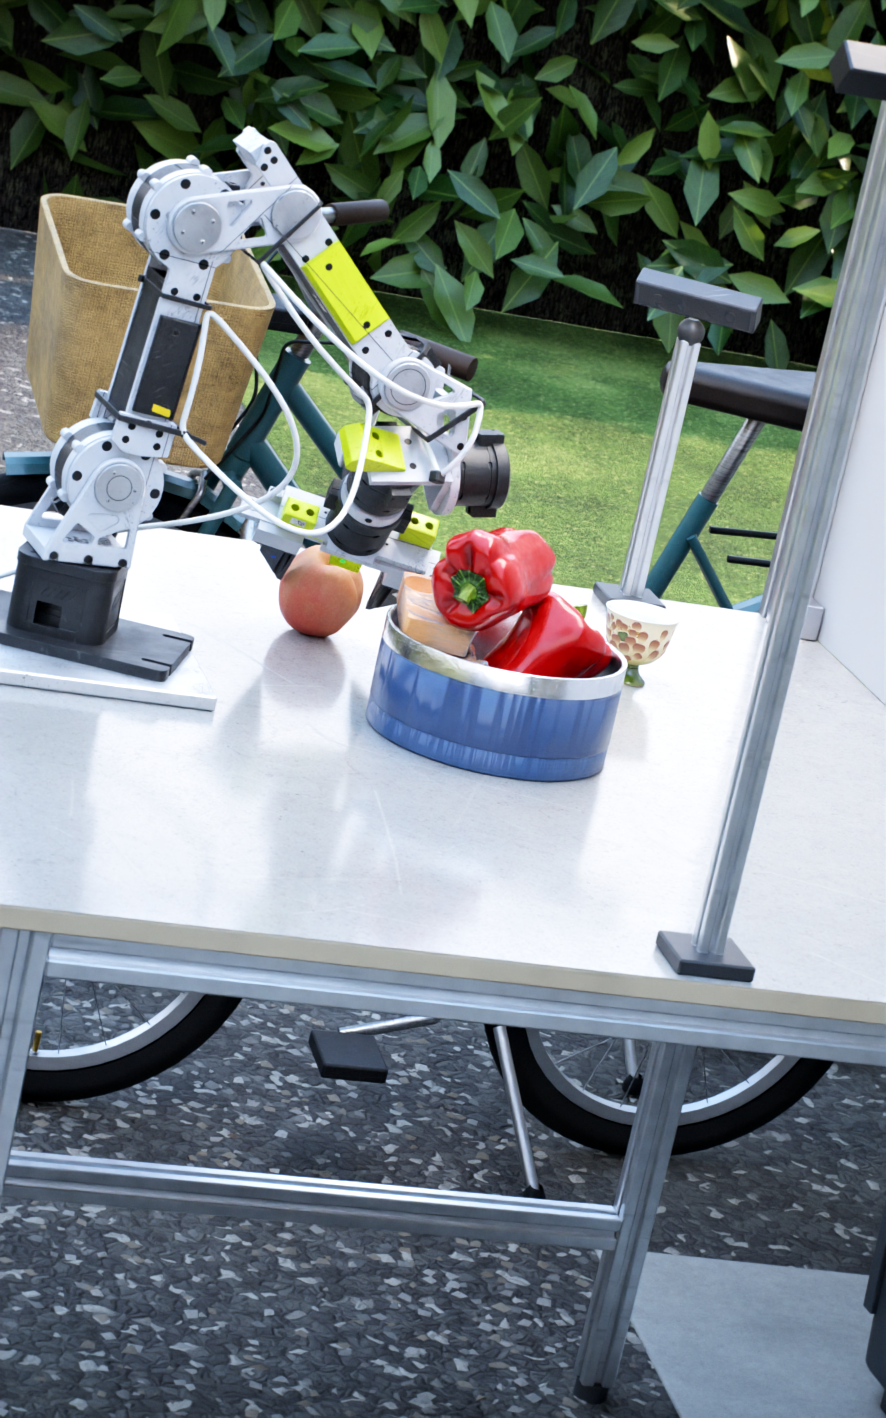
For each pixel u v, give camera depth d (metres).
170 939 2.644
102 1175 3.846
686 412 9.477
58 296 4.472
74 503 3.135
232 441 4.723
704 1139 4.751
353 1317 4.152
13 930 2.625
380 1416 3.941
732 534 4.959
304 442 8.241
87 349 4.465
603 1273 4.049
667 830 3.090
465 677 3.112
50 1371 3.882
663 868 2.992
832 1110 5.061
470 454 3.264
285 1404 3.922
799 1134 4.953
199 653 3.297
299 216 3.112
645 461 8.805
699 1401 4.122
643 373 9.860
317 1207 3.925
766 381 4.800
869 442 3.741
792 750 3.399
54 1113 4.510
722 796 3.216
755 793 2.748
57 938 2.634
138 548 3.594
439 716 3.127
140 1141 4.485
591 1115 4.703
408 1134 4.677
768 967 2.817
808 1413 4.151
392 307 10.008
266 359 9.010
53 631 3.165
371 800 3.001
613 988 2.739
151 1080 4.669
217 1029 4.534
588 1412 4.051
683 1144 4.747
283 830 2.884
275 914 2.702
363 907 2.755
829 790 3.302
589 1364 4.056
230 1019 4.918
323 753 3.094
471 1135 4.716
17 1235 4.171
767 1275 4.484
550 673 3.194
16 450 7.632
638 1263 4.029
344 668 3.348
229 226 3.097
